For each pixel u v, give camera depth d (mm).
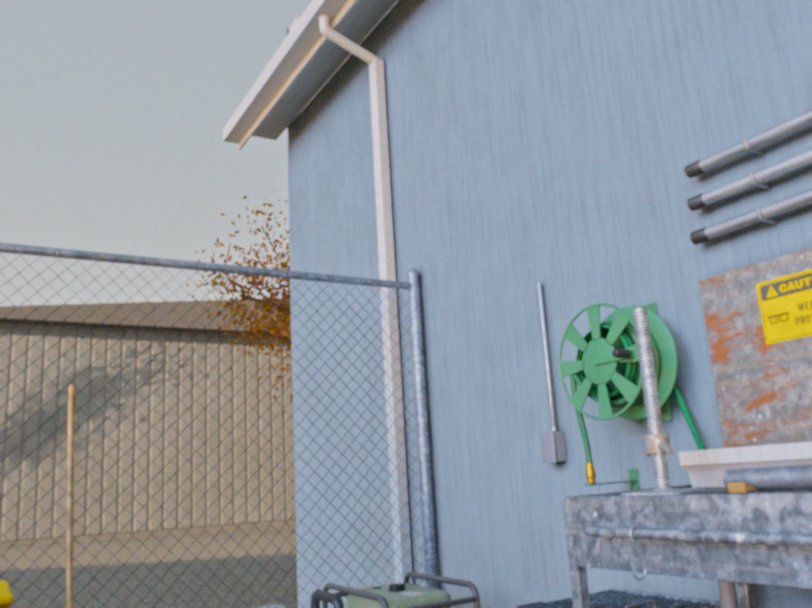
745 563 1332
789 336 1976
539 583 2819
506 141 3208
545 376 2879
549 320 2883
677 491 1608
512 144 3169
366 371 4213
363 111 4496
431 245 3692
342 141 4738
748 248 2138
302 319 5113
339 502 4401
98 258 2942
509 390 3069
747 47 2182
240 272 3251
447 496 3410
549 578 2773
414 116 3937
